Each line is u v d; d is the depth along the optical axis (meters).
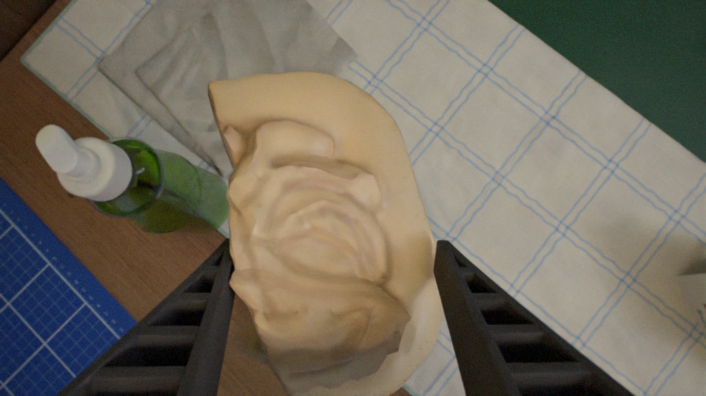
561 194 0.514
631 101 0.807
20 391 0.507
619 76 0.812
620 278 0.504
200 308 0.156
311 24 0.539
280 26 0.538
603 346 0.497
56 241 0.522
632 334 0.498
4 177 0.534
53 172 0.533
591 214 0.511
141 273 0.519
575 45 0.820
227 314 0.169
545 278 0.506
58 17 0.551
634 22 0.821
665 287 0.502
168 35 0.543
